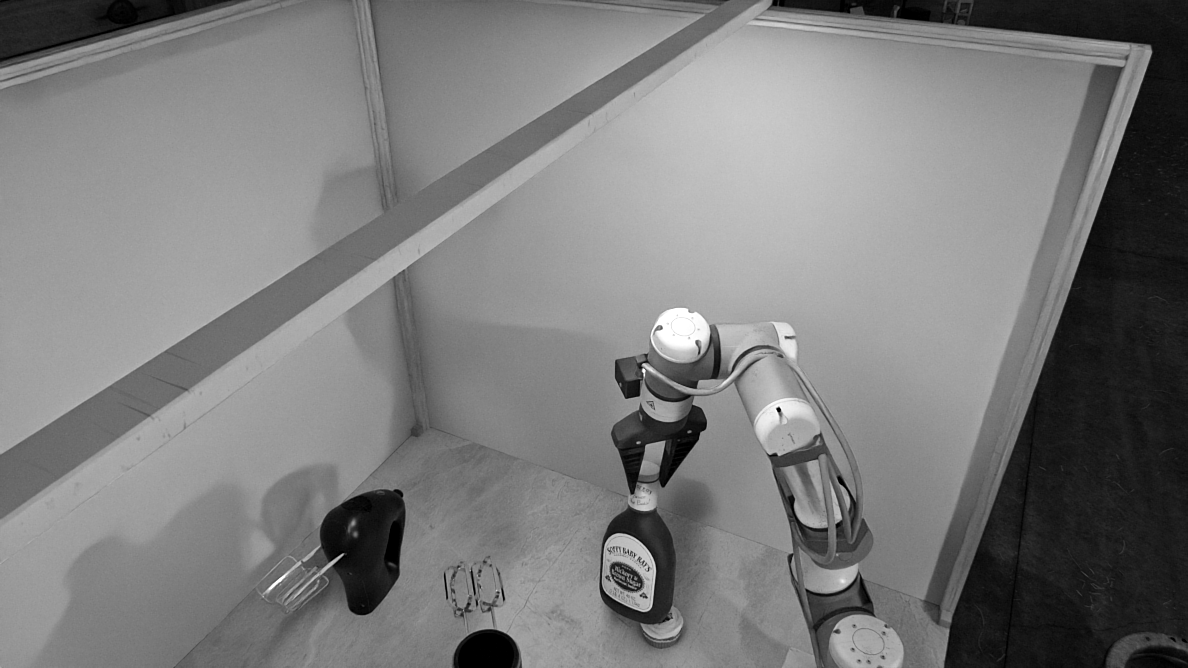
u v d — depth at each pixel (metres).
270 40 1.142
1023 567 2.374
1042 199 0.966
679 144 1.150
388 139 1.391
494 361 1.542
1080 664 2.107
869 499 1.299
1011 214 0.991
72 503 0.304
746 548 1.448
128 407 0.333
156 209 1.044
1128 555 2.405
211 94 1.076
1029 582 2.329
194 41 1.034
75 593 1.068
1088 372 3.160
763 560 1.425
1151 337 3.356
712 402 1.350
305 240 1.299
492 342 1.520
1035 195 0.968
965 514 1.230
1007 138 0.952
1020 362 1.076
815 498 0.893
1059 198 0.957
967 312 1.077
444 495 1.565
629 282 1.308
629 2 1.066
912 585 1.344
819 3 4.173
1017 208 0.984
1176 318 3.474
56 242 0.936
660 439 1.034
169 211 1.062
